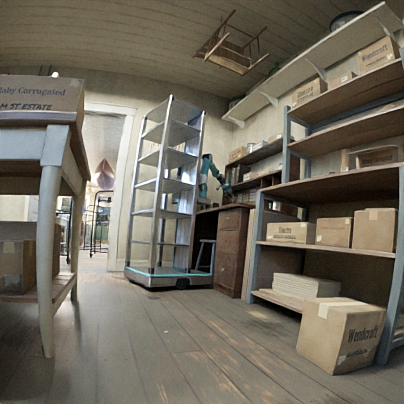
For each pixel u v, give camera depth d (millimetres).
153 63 2285
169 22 1597
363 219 1028
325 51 1341
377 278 1365
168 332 1104
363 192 1253
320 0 1111
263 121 2524
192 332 1138
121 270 2929
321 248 1206
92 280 2138
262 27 1592
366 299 1439
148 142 2796
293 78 1817
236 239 1936
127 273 2194
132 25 1601
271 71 2300
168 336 1056
